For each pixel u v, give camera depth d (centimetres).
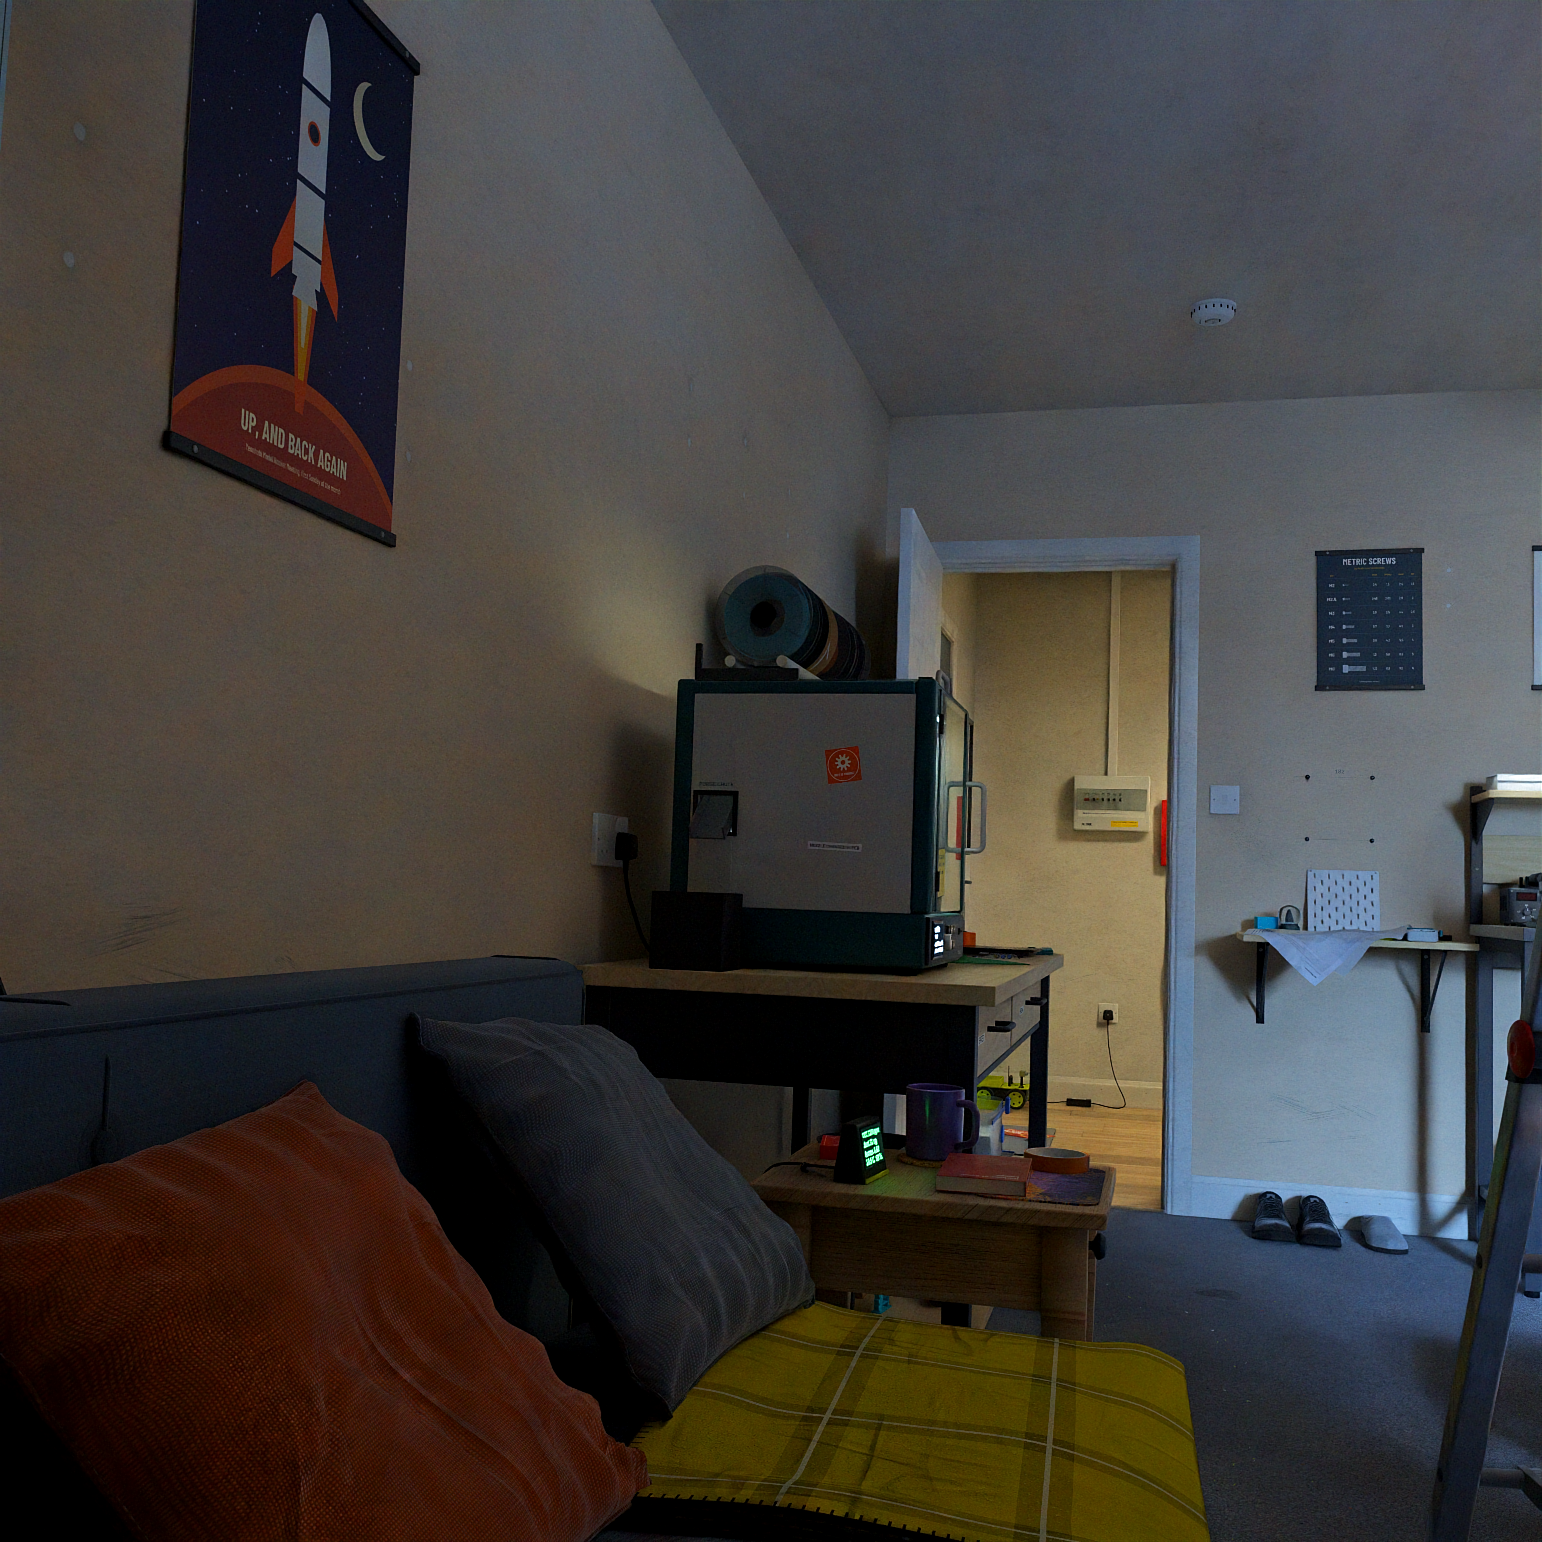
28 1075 98.3
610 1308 137.9
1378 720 457.9
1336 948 413.1
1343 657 461.5
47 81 127.4
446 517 198.3
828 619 315.0
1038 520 488.9
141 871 140.5
